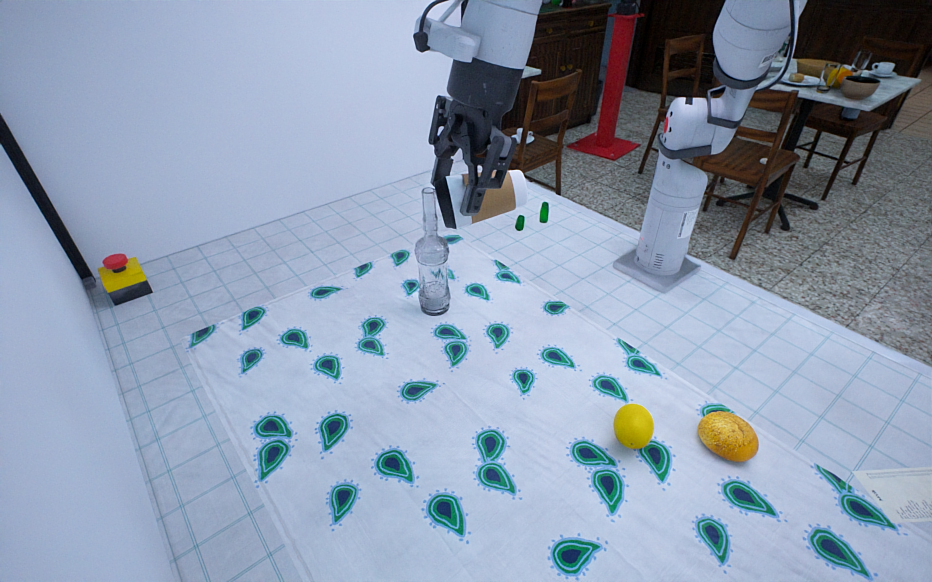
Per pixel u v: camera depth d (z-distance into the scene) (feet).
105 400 2.133
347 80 3.808
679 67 15.236
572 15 11.380
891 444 2.235
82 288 3.096
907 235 8.800
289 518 1.981
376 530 1.939
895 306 7.206
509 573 1.807
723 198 8.630
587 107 13.288
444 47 1.472
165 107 3.138
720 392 2.489
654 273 3.226
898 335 6.709
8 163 2.628
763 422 2.339
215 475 2.142
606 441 2.259
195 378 2.600
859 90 7.098
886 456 2.186
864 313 7.086
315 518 1.980
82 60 2.782
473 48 1.467
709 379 2.560
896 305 7.224
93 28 2.748
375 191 4.378
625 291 3.170
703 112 2.629
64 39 2.695
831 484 2.073
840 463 2.160
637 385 2.528
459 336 2.838
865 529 1.924
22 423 1.113
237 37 3.208
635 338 2.815
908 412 2.378
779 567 1.814
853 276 7.815
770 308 3.019
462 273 3.344
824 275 7.844
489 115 1.671
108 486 1.544
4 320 1.333
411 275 3.331
